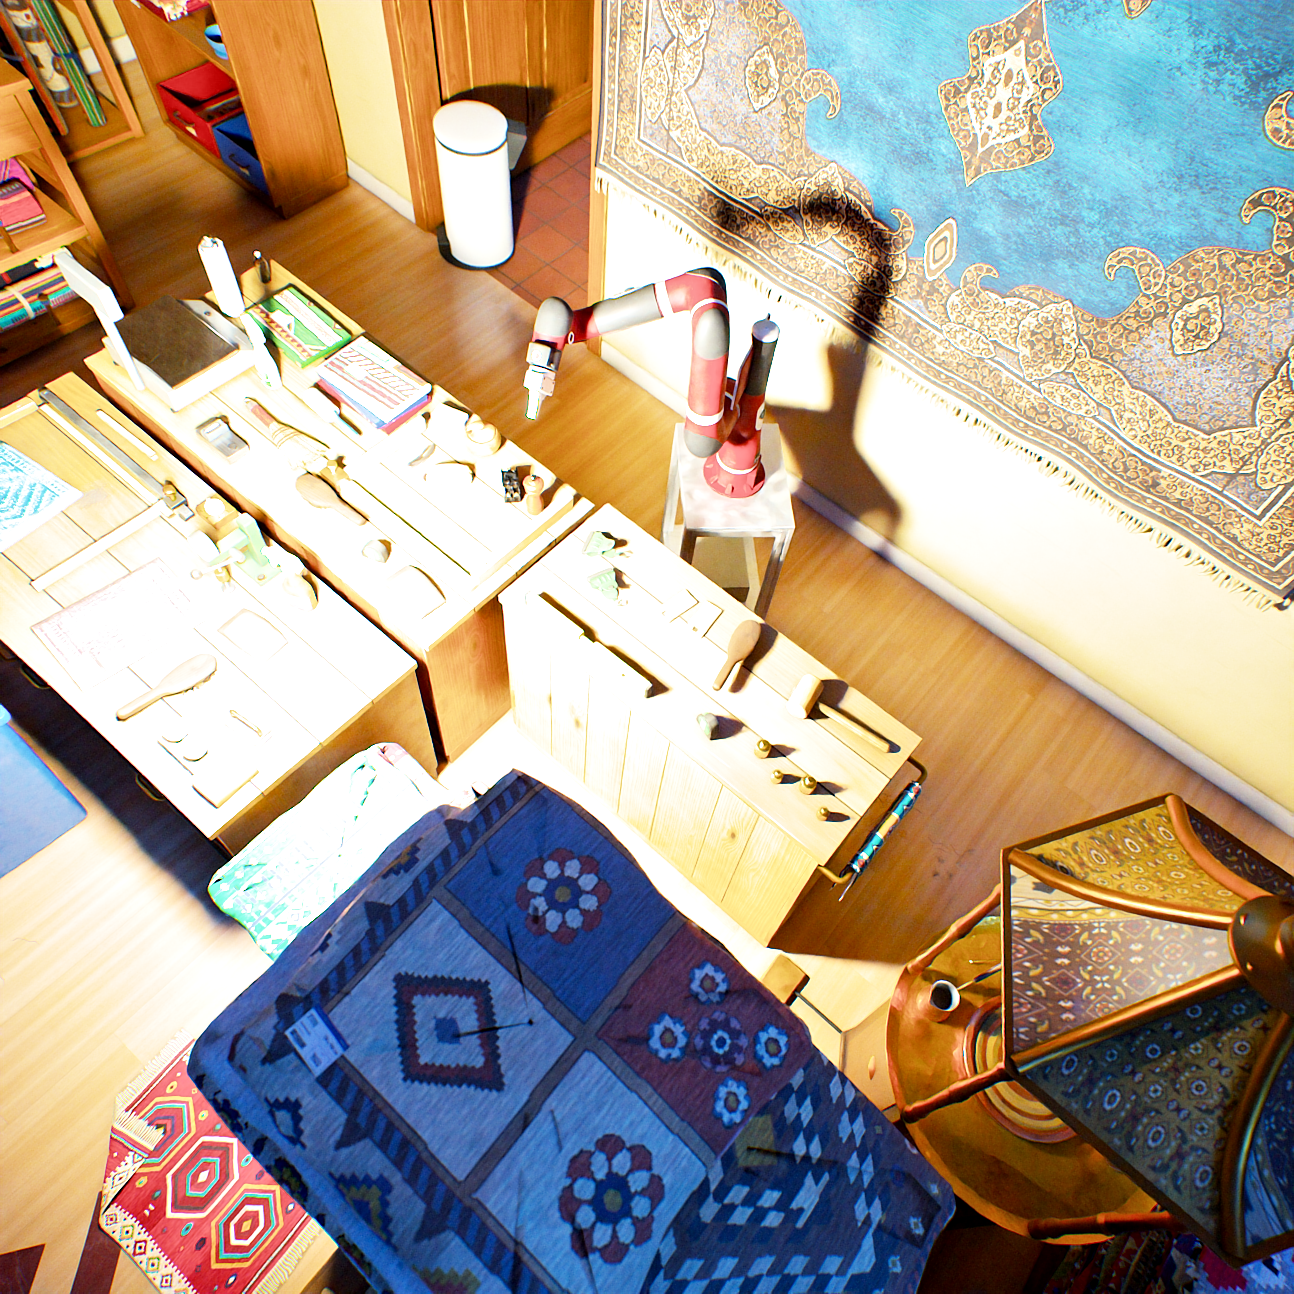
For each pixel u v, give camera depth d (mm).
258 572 2892
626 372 4522
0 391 4145
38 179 4757
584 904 1586
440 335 4551
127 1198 2827
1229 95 2367
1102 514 3348
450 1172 1404
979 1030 2417
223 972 3124
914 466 3751
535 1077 1458
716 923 3335
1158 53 2416
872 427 3765
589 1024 1493
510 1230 1383
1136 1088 1663
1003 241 2918
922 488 3795
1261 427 2790
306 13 4322
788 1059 1566
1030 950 1788
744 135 3277
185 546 2929
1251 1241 1614
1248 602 3135
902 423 3657
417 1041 1480
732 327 3920
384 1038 1482
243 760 2619
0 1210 2810
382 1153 1414
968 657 3959
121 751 2606
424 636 2833
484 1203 1389
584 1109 1447
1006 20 2574
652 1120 1466
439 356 4488
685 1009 1524
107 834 3301
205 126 4710
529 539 3005
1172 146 2495
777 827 2624
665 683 2785
